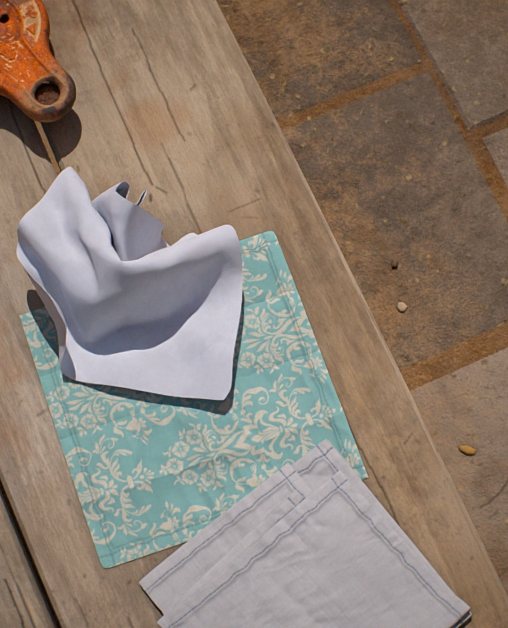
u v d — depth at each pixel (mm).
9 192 917
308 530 843
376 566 837
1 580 840
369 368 883
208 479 859
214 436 868
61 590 839
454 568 845
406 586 835
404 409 875
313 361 883
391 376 881
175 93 940
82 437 867
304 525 844
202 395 864
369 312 896
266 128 932
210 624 825
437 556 847
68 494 857
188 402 874
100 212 854
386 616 827
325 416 871
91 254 837
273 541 841
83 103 937
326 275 901
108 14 958
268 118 934
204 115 935
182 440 867
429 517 854
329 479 856
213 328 870
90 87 941
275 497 852
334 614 827
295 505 848
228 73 945
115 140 929
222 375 862
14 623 833
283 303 894
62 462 863
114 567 844
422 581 838
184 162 924
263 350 885
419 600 832
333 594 831
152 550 846
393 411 874
